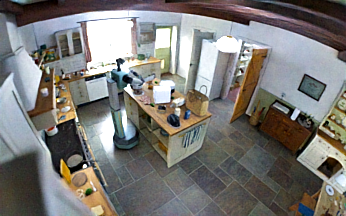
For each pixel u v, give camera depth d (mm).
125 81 2127
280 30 2721
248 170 2711
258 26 3103
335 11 353
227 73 4416
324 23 631
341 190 1987
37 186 189
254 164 2833
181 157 2772
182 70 6016
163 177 2518
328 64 2128
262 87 3658
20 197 162
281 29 2692
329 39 1096
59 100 2544
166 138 2609
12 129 546
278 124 3175
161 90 2566
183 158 2855
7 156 422
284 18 1142
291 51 2716
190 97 2473
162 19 4592
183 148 2634
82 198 1234
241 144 3290
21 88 834
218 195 2286
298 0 467
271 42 3019
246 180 2525
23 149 598
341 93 1934
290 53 2753
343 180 1235
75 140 1830
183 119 2414
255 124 3871
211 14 2401
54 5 1037
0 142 399
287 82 3058
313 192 2177
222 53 3824
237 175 2617
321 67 2279
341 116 1993
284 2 527
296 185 2364
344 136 2132
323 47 2093
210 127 3703
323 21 631
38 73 1352
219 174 2630
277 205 2068
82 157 1582
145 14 4143
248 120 4068
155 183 2408
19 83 825
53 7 1043
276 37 2870
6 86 528
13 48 797
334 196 1367
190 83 4858
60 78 3412
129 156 2810
